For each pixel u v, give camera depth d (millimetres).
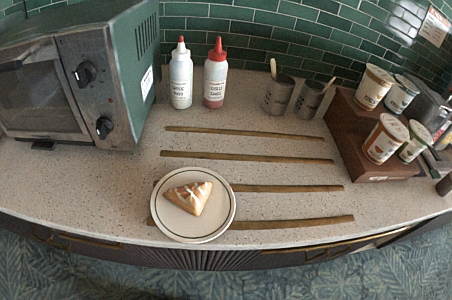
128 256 704
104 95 291
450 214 784
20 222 517
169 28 613
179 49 435
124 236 313
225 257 641
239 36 647
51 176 359
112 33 235
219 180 401
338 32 612
